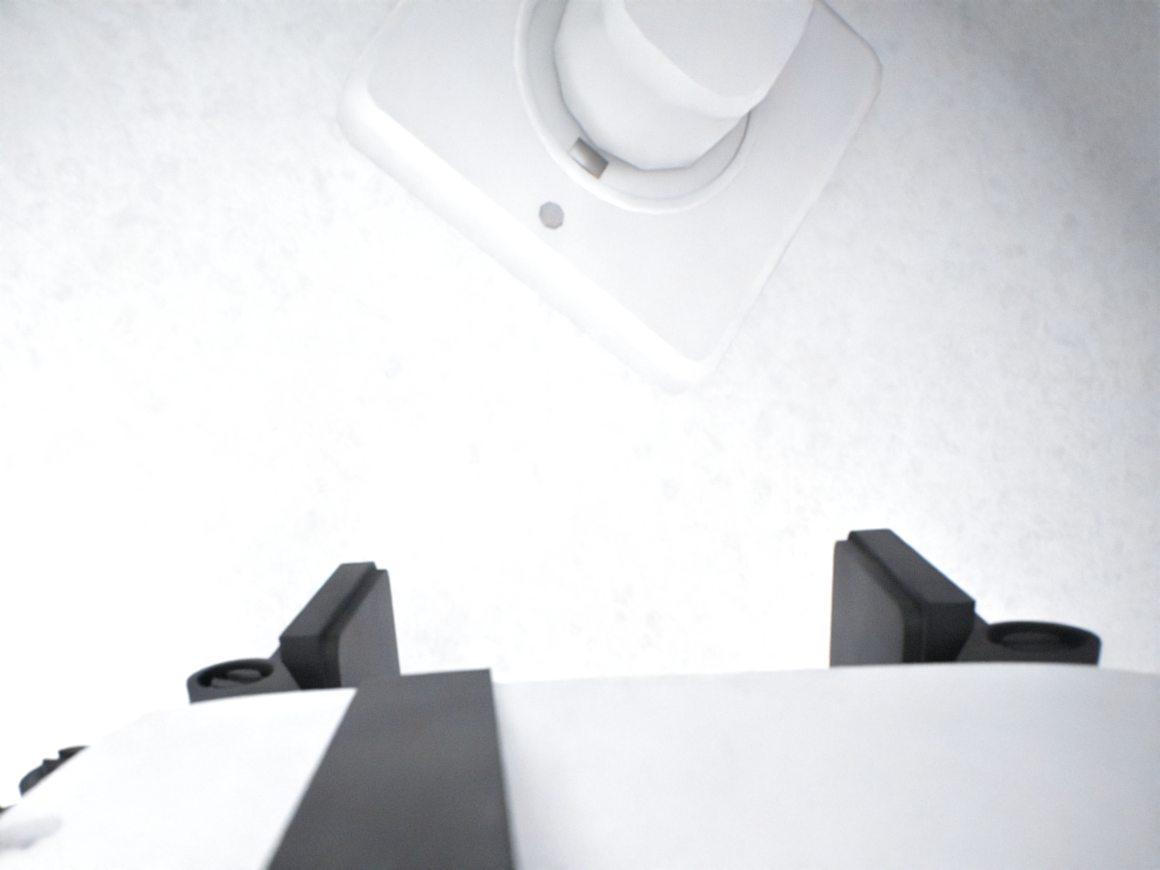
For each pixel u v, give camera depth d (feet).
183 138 0.570
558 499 0.628
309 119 0.591
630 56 0.537
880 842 0.184
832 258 0.689
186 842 0.218
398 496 0.599
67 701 0.545
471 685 0.298
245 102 0.580
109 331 0.556
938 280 0.713
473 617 0.610
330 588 0.492
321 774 0.218
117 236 0.559
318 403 0.587
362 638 0.476
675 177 0.623
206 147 0.574
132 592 0.556
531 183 0.596
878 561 0.450
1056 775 0.208
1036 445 0.733
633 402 0.644
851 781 0.209
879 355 0.697
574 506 0.631
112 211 0.558
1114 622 0.749
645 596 0.643
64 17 0.554
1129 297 0.762
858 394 0.692
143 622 0.557
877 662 0.433
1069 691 0.260
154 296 0.563
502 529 0.617
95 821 0.240
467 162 0.585
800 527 0.676
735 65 0.543
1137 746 0.222
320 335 0.589
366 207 0.599
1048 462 0.736
